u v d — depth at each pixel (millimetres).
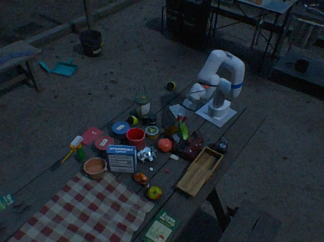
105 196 1537
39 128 2888
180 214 1495
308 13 2989
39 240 1382
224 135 1895
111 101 3212
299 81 3602
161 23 4217
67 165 1682
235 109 2079
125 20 4562
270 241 1737
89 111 3086
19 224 1434
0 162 2590
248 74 3676
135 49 3987
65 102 3170
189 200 1552
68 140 2218
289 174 2617
